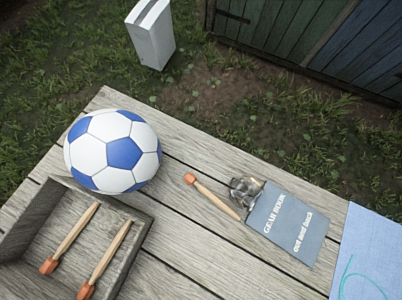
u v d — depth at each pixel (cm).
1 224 43.2
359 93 142.1
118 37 164.7
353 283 39.2
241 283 39.3
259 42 137.9
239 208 44.6
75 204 44.0
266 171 47.8
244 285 39.2
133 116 33.5
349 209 44.4
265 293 38.7
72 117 129.3
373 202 115.6
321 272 40.0
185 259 40.8
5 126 133.6
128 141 29.5
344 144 129.2
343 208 44.6
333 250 41.5
